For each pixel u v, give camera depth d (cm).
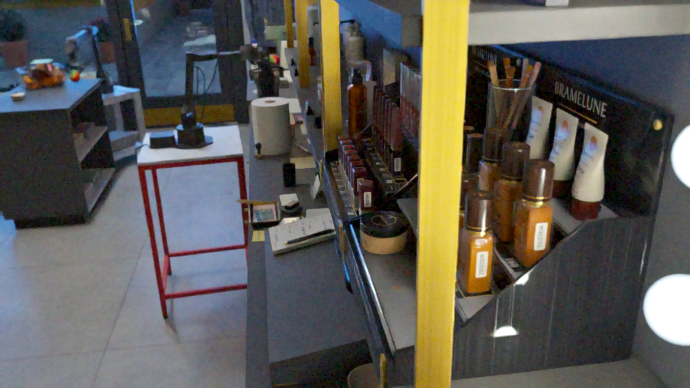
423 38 42.7
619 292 61.7
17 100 392.9
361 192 90.4
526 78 76.9
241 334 286.5
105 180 453.8
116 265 352.3
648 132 58.0
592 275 60.4
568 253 59.0
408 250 83.1
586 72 72.0
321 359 117.3
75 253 367.6
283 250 155.5
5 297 322.9
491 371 63.3
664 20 45.2
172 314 303.7
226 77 604.7
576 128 71.4
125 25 573.2
